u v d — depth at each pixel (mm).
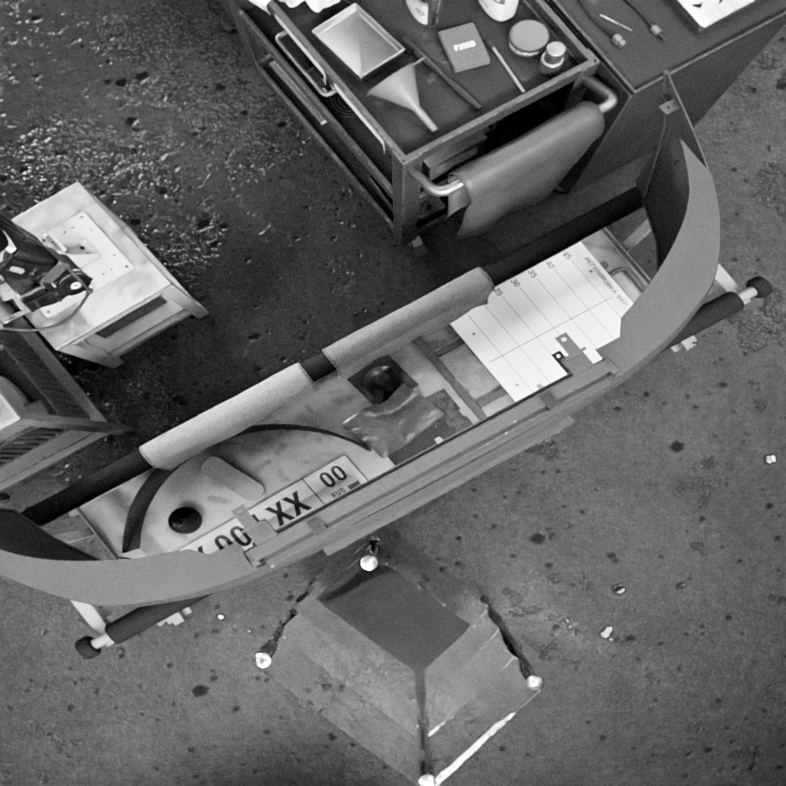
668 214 1929
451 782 2583
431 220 2532
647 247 2700
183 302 2425
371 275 2697
